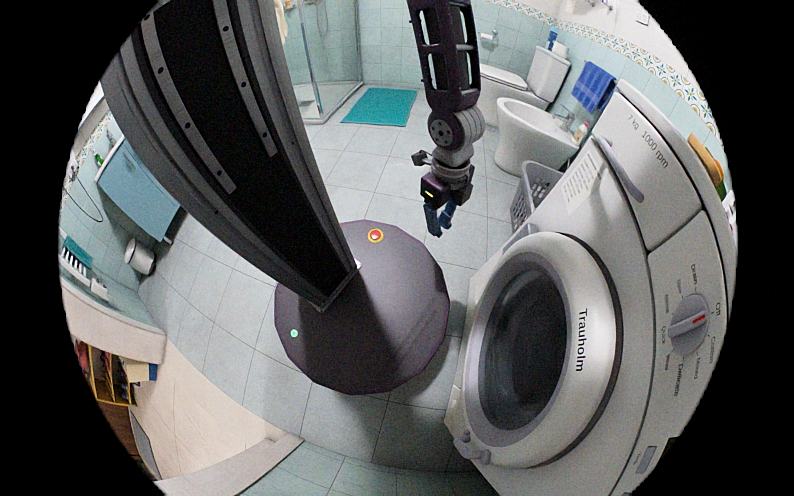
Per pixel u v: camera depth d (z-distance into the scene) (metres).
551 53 0.684
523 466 0.129
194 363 0.588
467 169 0.303
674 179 0.058
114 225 0.430
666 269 0.073
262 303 0.776
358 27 1.169
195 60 0.056
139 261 0.638
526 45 0.982
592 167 0.212
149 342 0.457
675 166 0.053
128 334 0.310
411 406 0.620
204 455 0.319
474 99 0.218
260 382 0.617
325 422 0.572
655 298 0.082
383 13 1.041
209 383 0.561
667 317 0.059
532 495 0.087
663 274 0.076
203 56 0.060
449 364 0.696
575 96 0.665
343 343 0.497
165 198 0.732
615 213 0.165
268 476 0.232
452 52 0.155
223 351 0.652
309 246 0.346
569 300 0.190
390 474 0.433
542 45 0.907
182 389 0.494
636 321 0.104
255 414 0.542
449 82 0.187
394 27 1.166
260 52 0.100
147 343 0.439
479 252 0.912
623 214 0.150
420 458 0.510
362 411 0.606
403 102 1.534
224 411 0.511
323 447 0.515
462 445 0.239
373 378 0.458
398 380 0.457
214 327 0.696
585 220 0.230
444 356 0.711
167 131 0.072
